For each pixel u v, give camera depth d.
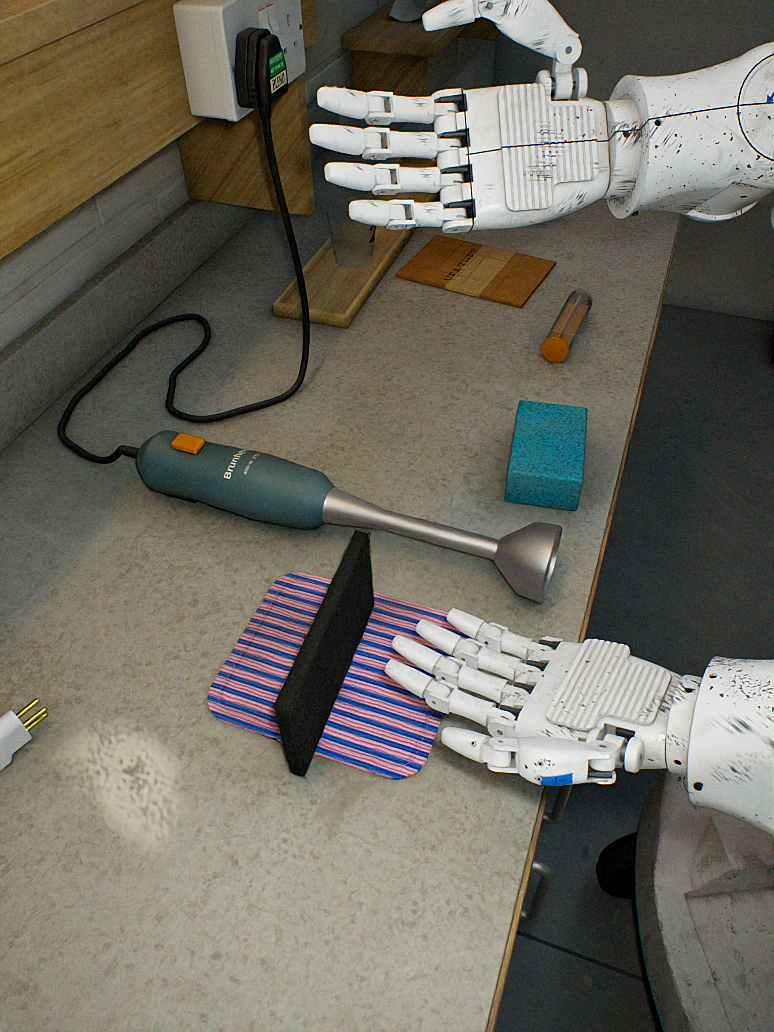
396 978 0.468
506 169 0.460
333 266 1.065
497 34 1.799
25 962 0.477
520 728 0.453
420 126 1.874
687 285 2.627
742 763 0.385
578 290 1.022
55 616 0.662
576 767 0.395
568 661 0.480
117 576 0.692
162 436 0.729
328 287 1.025
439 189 0.470
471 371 0.899
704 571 1.856
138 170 0.944
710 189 0.464
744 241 2.470
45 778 0.560
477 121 0.462
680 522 1.969
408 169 0.461
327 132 0.435
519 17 0.434
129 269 0.937
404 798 0.546
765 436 2.196
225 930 0.488
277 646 0.632
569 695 0.452
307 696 0.521
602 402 0.855
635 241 1.114
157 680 0.616
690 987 0.969
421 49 1.332
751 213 2.409
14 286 0.805
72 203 0.577
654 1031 1.211
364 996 0.462
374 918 0.491
